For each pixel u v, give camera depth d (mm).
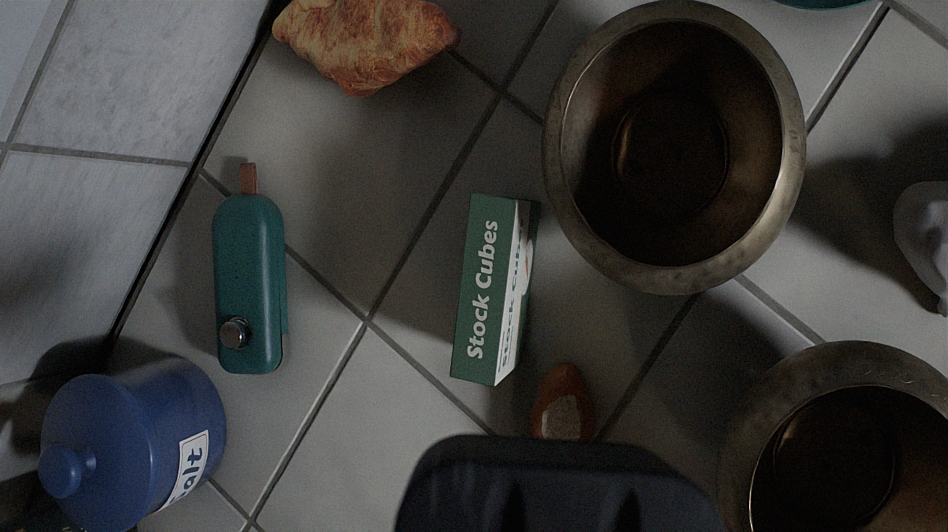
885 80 400
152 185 491
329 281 497
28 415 511
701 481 436
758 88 380
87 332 519
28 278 436
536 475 104
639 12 354
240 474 522
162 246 533
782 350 421
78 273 475
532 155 456
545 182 376
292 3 469
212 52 468
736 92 393
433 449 121
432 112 473
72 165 416
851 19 404
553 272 456
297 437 510
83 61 381
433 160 474
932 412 364
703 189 409
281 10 500
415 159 477
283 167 503
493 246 392
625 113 418
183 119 481
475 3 462
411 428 485
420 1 424
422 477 105
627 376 446
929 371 330
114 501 445
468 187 468
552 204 375
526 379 463
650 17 348
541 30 453
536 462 105
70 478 420
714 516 103
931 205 359
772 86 333
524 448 117
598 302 449
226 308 487
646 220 417
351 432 497
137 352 542
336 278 495
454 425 477
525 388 463
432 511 104
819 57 409
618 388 448
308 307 502
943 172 394
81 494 450
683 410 438
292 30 468
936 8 391
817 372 337
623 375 446
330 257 496
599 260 365
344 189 491
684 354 436
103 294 511
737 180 400
